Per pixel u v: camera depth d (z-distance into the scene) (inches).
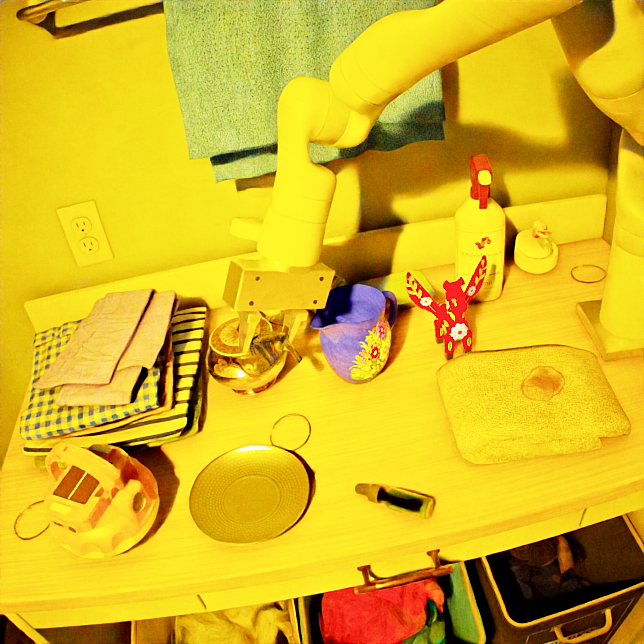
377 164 38.01
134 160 35.19
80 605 24.54
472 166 33.08
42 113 32.26
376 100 21.27
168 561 25.21
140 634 40.23
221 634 42.22
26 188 34.85
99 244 37.95
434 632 42.94
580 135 38.64
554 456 27.20
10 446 32.24
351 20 28.09
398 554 25.22
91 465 23.56
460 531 24.94
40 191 35.16
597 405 27.19
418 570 28.73
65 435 29.24
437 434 29.44
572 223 41.21
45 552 26.01
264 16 27.36
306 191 24.87
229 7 26.70
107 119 33.32
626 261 29.54
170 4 26.31
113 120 33.43
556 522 28.34
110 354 30.93
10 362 42.52
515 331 35.01
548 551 46.36
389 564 27.86
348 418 31.15
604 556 45.88
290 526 25.44
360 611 41.88
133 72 31.94
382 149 34.35
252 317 27.03
